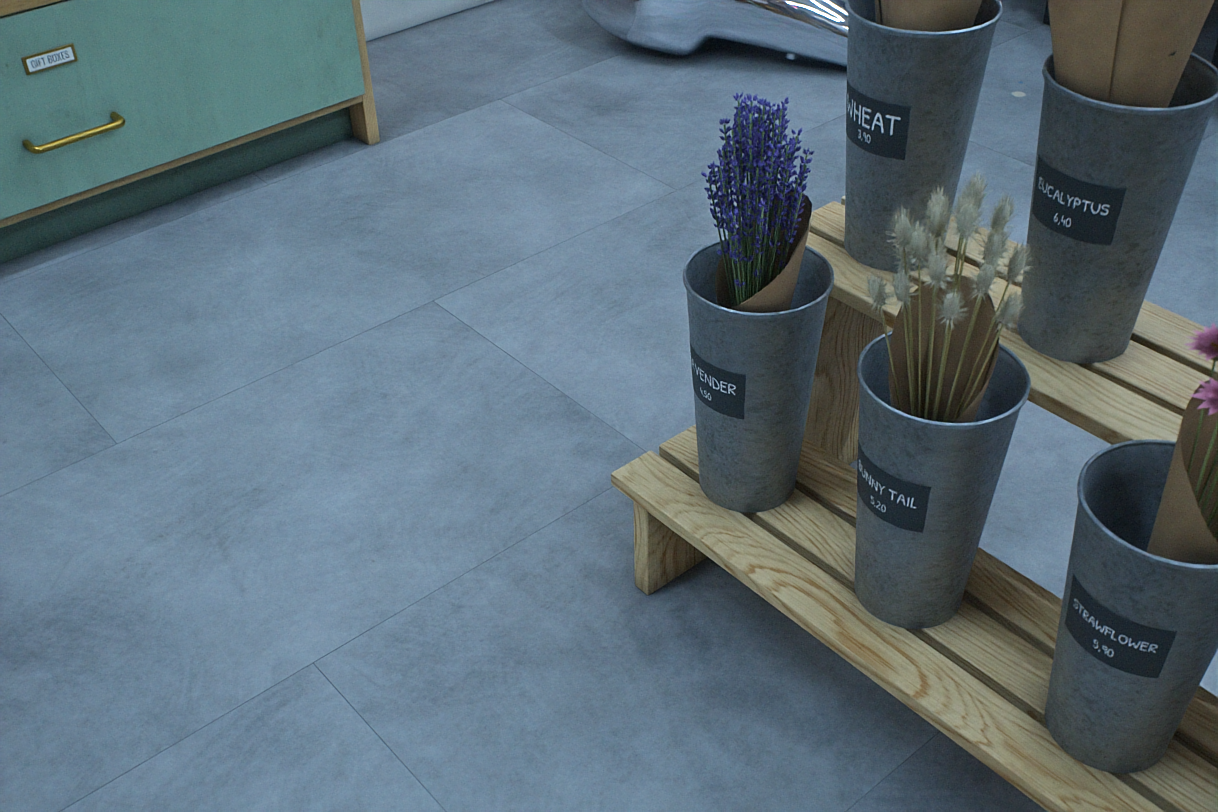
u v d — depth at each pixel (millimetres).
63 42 1778
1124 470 957
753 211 1096
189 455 1567
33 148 1785
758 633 1317
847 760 1193
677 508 1261
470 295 1829
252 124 2023
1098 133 975
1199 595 868
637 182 2077
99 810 1173
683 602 1354
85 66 1812
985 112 2239
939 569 1080
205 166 2079
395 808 1166
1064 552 1396
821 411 1421
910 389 983
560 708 1249
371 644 1321
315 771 1200
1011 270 899
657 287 1832
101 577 1408
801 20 2308
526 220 1991
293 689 1277
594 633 1324
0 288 1880
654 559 1337
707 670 1281
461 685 1275
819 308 1120
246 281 1875
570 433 1580
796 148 1037
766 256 1108
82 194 1913
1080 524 914
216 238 1975
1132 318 1092
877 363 1067
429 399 1642
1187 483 848
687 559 1379
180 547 1441
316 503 1492
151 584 1397
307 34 2014
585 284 1843
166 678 1293
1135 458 952
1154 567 862
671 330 1747
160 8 1844
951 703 1065
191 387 1676
